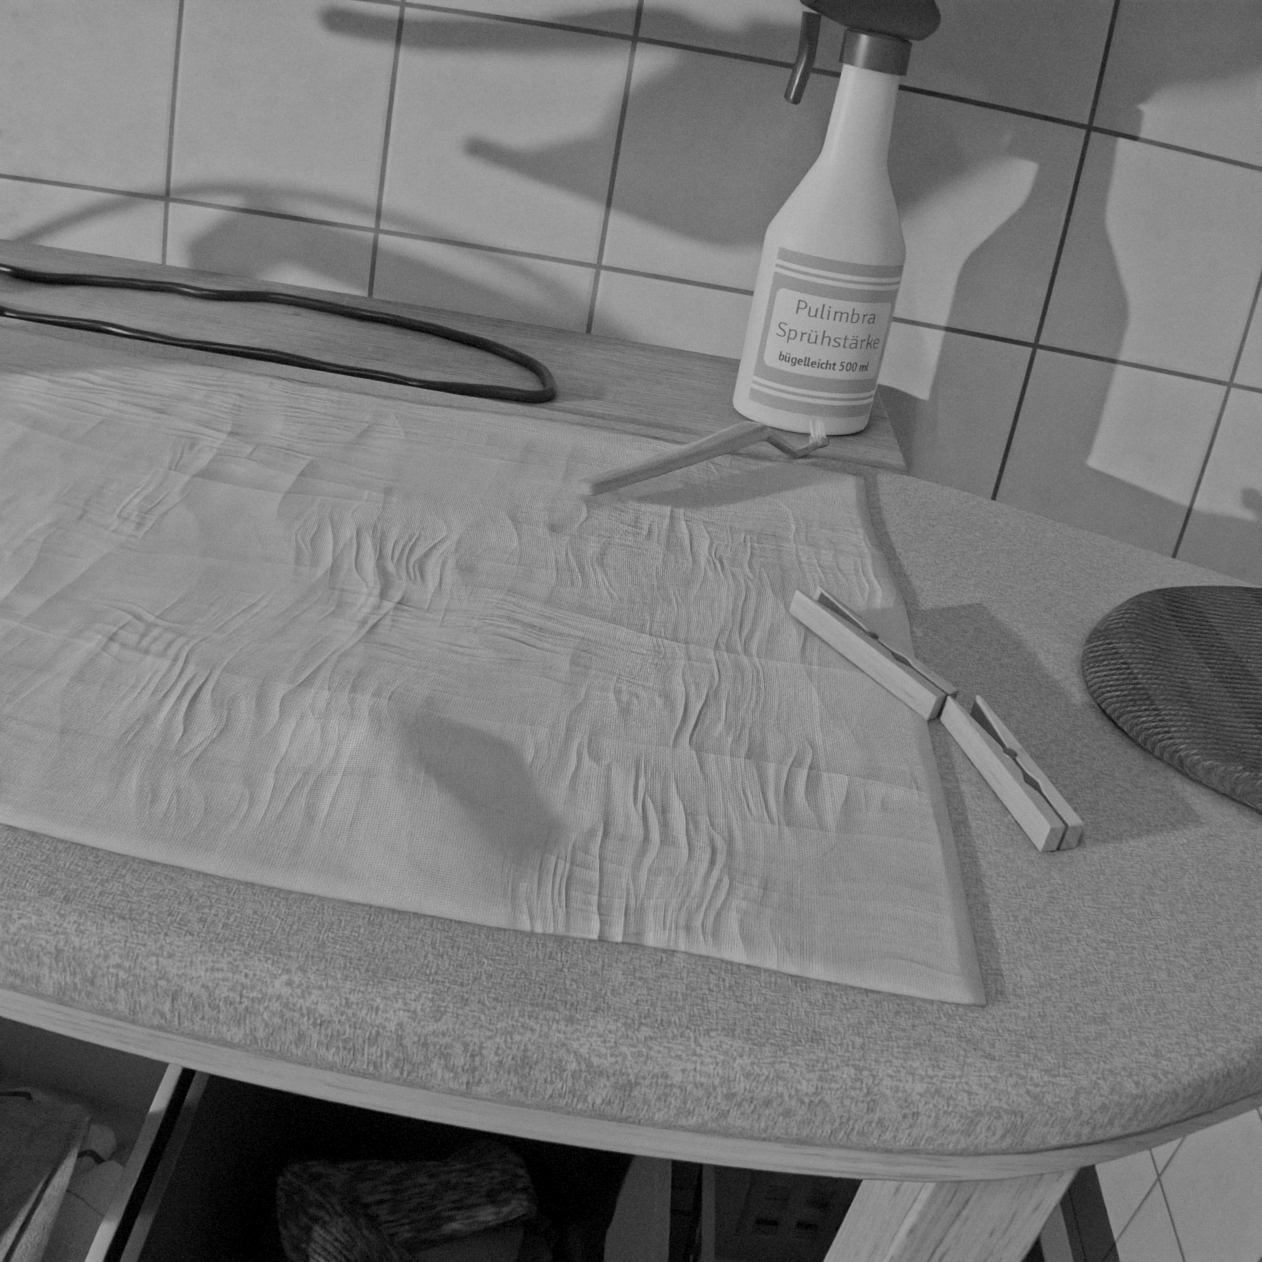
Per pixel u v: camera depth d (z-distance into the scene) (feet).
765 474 2.011
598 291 2.809
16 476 1.611
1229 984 1.046
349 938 0.984
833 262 2.306
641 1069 0.931
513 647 1.435
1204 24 2.498
